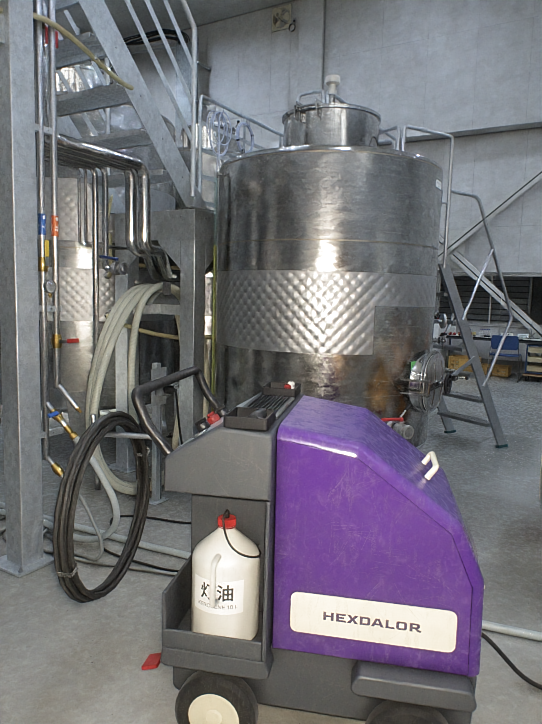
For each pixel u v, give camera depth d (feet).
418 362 11.803
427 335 12.115
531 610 8.769
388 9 38.121
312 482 5.519
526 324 35.796
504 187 36.568
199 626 5.845
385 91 38.695
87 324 15.024
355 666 5.645
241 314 11.775
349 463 5.429
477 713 6.558
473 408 24.809
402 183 10.980
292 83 43.466
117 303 12.743
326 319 10.987
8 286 9.147
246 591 5.788
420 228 11.412
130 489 12.882
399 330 11.372
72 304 14.870
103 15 10.536
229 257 12.030
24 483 9.500
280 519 5.622
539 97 34.052
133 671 7.118
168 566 9.852
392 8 37.982
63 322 14.889
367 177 10.718
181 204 19.707
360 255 10.874
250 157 11.297
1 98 8.838
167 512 12.247
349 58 39.773
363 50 39.221
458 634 5.410
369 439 5.788
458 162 37.859
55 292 9.828
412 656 5.519
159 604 8.652
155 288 12.907
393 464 5.562
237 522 6.406
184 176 12.797
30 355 9.392
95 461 9.803
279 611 5.730
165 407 18.208
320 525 5.551
